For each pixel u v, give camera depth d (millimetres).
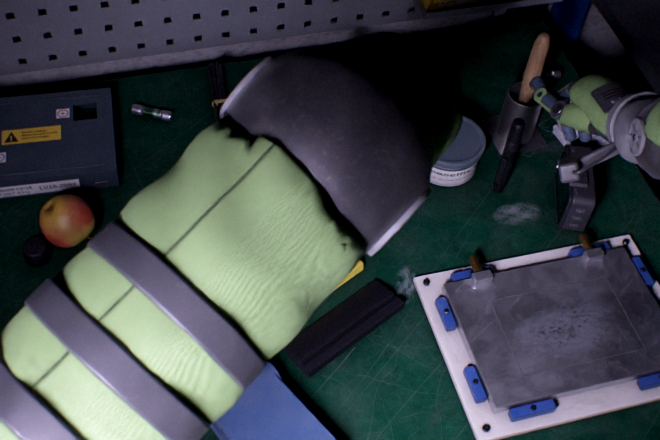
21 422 348
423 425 942
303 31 1282
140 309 365
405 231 1101
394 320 1020
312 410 945
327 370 975
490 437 929
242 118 407
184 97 1222
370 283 1043
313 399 953
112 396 358
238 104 414
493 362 969
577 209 1077
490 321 1001
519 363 970
